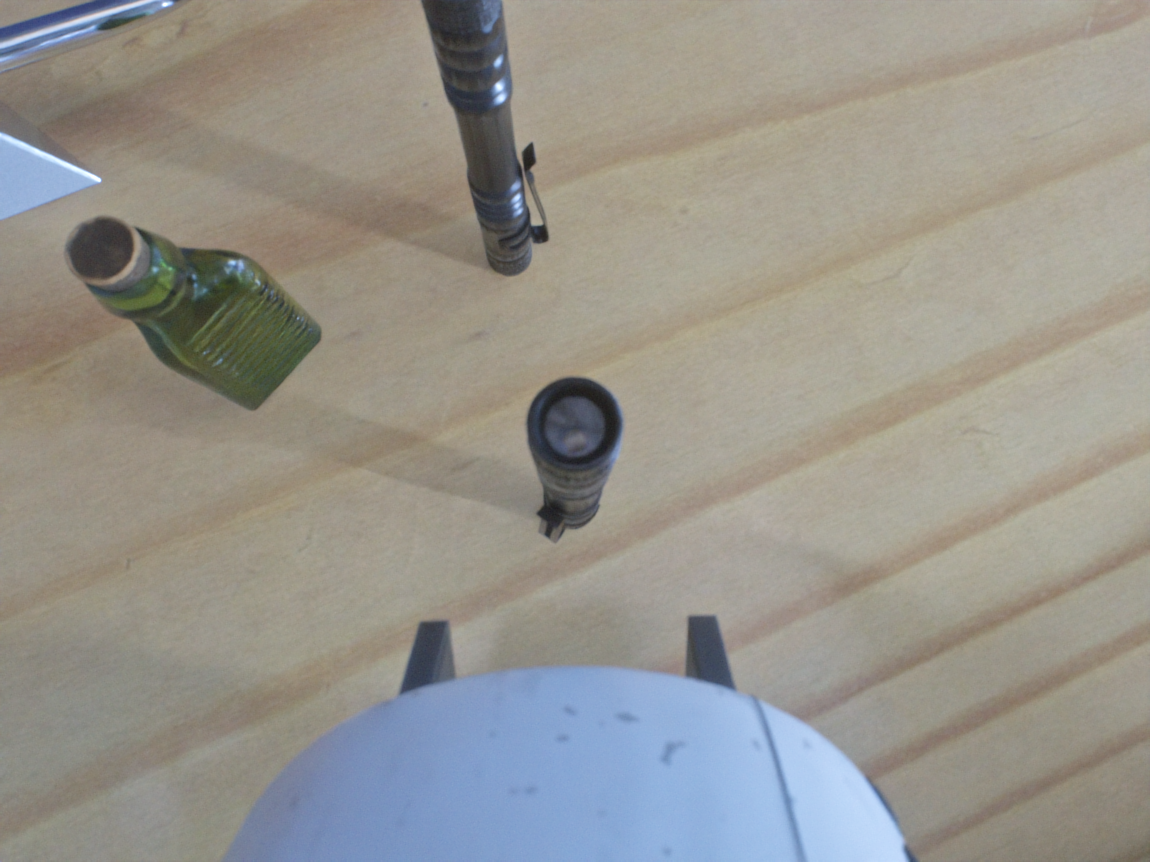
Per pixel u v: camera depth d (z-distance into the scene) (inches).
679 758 2.79
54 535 8.92
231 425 9.18
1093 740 8.77
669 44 10.19
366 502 9.06
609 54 10.15
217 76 9.97
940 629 8.95
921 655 8.89
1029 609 9.01
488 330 9.46
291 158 9.80
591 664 8.80
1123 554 9.15
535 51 10.13
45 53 8.31
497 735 2.87
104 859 8.33
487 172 7.16
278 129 9.86
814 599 8.98
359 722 3.23
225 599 8.83
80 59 9.97
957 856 8.52
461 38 5.32
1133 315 9.67
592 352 9.44
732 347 9.49
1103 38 10.35
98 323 9.37
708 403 9.36
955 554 9.10
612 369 9.41
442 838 2.50
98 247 6.16
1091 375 9.52
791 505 9.16
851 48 10.24
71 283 9.45
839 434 9.32
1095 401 9.47
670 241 9.71
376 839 2.56
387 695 8.69
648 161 9.90
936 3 10.39
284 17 10.14
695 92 10.08
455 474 9.14
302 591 8.87
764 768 2.87
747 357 9.47
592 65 10.12
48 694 8.61
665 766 2.75
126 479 9.05
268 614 8.81
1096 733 8.78
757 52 10.20
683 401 9.35
